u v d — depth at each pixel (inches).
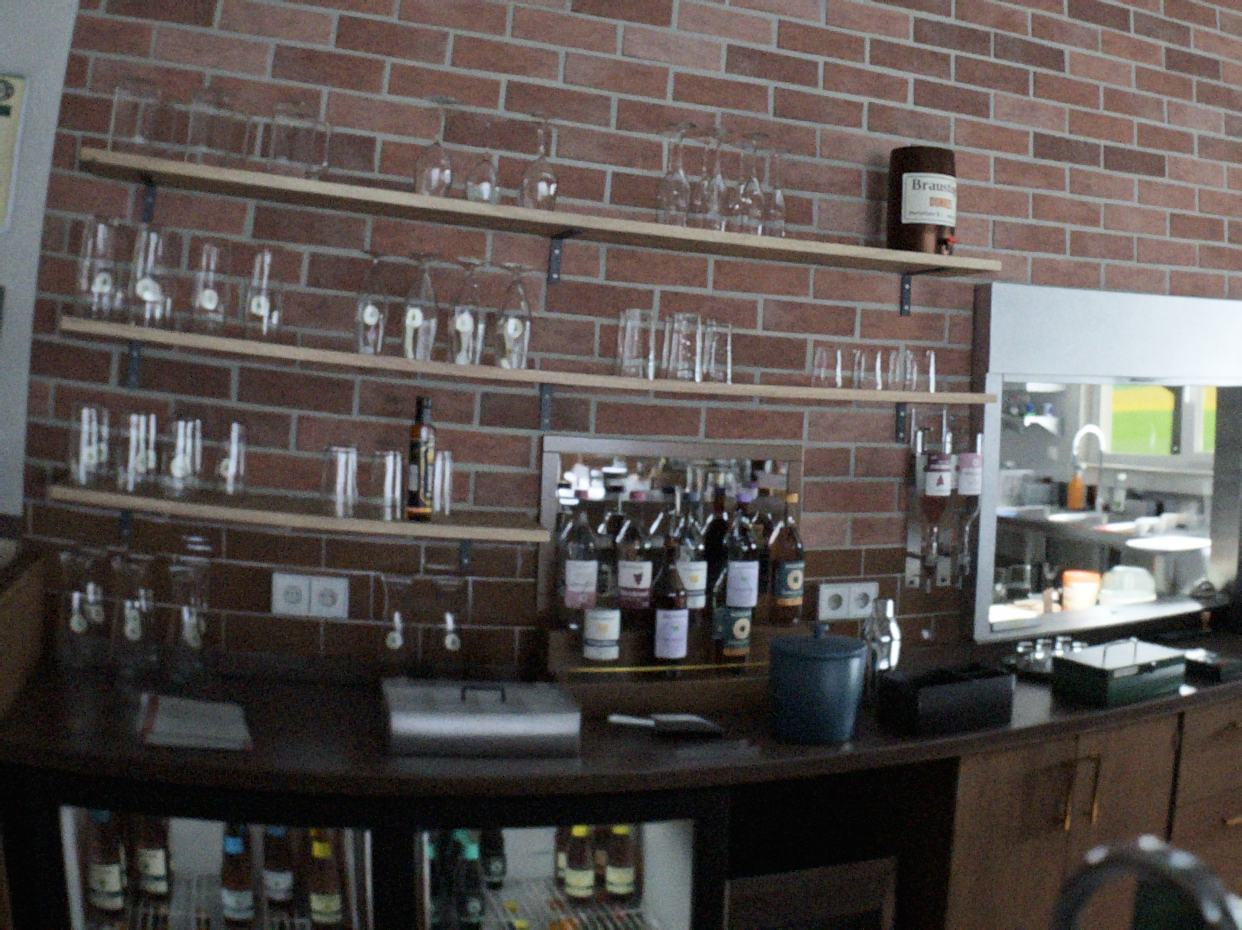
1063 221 117.35
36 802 51.35
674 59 101.64
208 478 78.56
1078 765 83.02
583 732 75.14
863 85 109.62
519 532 80.10
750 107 104.11
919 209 101.87
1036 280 114.54
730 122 102.91
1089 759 83.28
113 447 75.63
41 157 76.79
